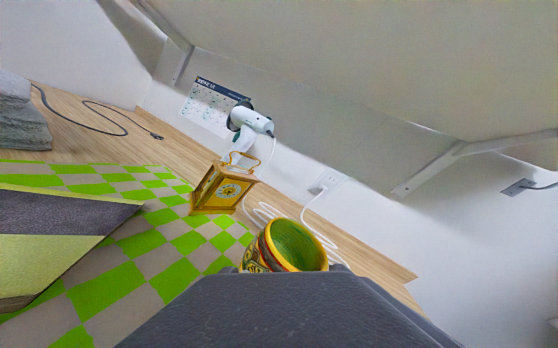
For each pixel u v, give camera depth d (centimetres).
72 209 11.6
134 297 9.6
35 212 10.3
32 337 6.7
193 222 18.4
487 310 28.3
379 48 17.7
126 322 8.4
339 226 36.6
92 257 10.5
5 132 14.9
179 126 53.1
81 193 13.3
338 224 36.7
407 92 21.8
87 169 18.1
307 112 36.3
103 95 49.4
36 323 7.1
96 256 10.6
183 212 19.1
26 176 13.5
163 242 14.0
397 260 32.9
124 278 10.2
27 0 30.9
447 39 13.8
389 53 17.7
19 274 7.4
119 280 10.0
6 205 9.9
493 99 16.8
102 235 10.9
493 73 14.5
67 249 9.2
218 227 19.7
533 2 9.8
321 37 20.2
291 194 40.3
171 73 51.6
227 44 34.2
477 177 26.8
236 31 28.1
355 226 35.3
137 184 19.8
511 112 17.2
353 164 33.9
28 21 32.5
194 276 12.5
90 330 7.6
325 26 18.4
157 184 22.0
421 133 28.9
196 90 48.1
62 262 8.6
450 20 12.5
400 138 30.2
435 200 29.3
